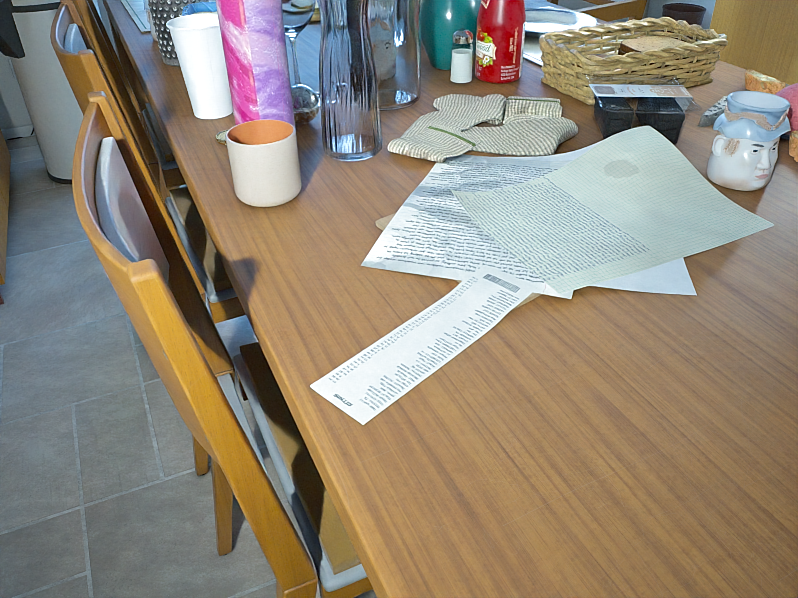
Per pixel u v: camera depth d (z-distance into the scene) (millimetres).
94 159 713
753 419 500
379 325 602
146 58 1306
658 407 513
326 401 525
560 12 1444
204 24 1012
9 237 2281
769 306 614
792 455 471
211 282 1215
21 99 2947
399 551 417
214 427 558
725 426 495
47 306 1947
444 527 430
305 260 693
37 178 2661
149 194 844
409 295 639
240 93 816
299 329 600
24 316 1910
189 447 1498
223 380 1018
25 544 1299
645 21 1178
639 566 404
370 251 701
